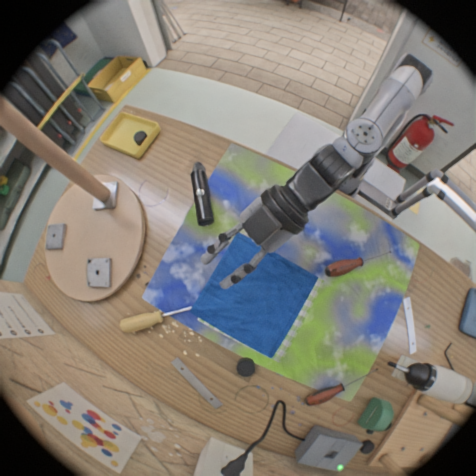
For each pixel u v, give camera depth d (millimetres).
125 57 1496
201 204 430
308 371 412
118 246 443
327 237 460
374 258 450
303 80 1557
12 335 268
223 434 390
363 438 374
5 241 1244
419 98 870
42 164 1350
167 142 509
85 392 293
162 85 1575
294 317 431
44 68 874
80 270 435
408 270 442
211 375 416
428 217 1338
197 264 455
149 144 504
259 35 1693
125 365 419
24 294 416
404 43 626
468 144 867
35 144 229
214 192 481
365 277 443
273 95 1524
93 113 1555
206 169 492
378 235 459
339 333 424
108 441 219
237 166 491
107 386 350
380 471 345
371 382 402
